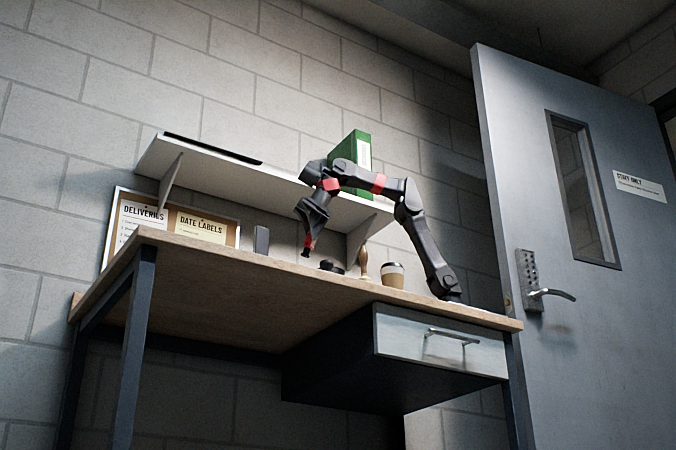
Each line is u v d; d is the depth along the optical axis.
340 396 2.005
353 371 1.785
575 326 2.152
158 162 2.120
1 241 1.870
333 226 2.491
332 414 2.194
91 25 2.329
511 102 2.522
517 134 2.454
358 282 1.685
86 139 2.137
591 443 1.970
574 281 2.242
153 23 2.478
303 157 2.597
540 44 3.079
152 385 1.924
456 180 3.034
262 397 2.087
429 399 2.037
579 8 3.028
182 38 2.522
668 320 2.362
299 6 2.955
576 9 3.033
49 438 1.730
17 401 1.727
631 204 2.566
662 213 2.627
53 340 1.833
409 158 2.926
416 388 1.931
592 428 1.996
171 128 2.326
